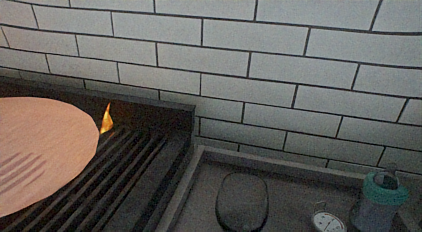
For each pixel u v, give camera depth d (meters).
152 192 0.421
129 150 0.561
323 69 0.589
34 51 0.768
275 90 0.637
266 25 0.577
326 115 0.636
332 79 0.594
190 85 0.688
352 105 0.608
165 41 0.651
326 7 0.532
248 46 0.606
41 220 0.372
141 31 0.654
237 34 0.600
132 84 0.731
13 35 0.756
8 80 0.676
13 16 0.728
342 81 0.590
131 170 0.483
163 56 0.670
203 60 0.649
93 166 0.483
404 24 0.514
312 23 0.552
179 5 0.603
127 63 0.709
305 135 0.673
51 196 0.414
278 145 0.706
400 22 0.514
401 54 0.537
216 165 0.614
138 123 0.621
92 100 0.624
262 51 0.607
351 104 0.608
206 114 0.717
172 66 0.677
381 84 0.572
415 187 0.600
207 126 0.734
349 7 0.522
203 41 0.626
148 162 0.501
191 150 0.625
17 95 0.680
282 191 0.547
